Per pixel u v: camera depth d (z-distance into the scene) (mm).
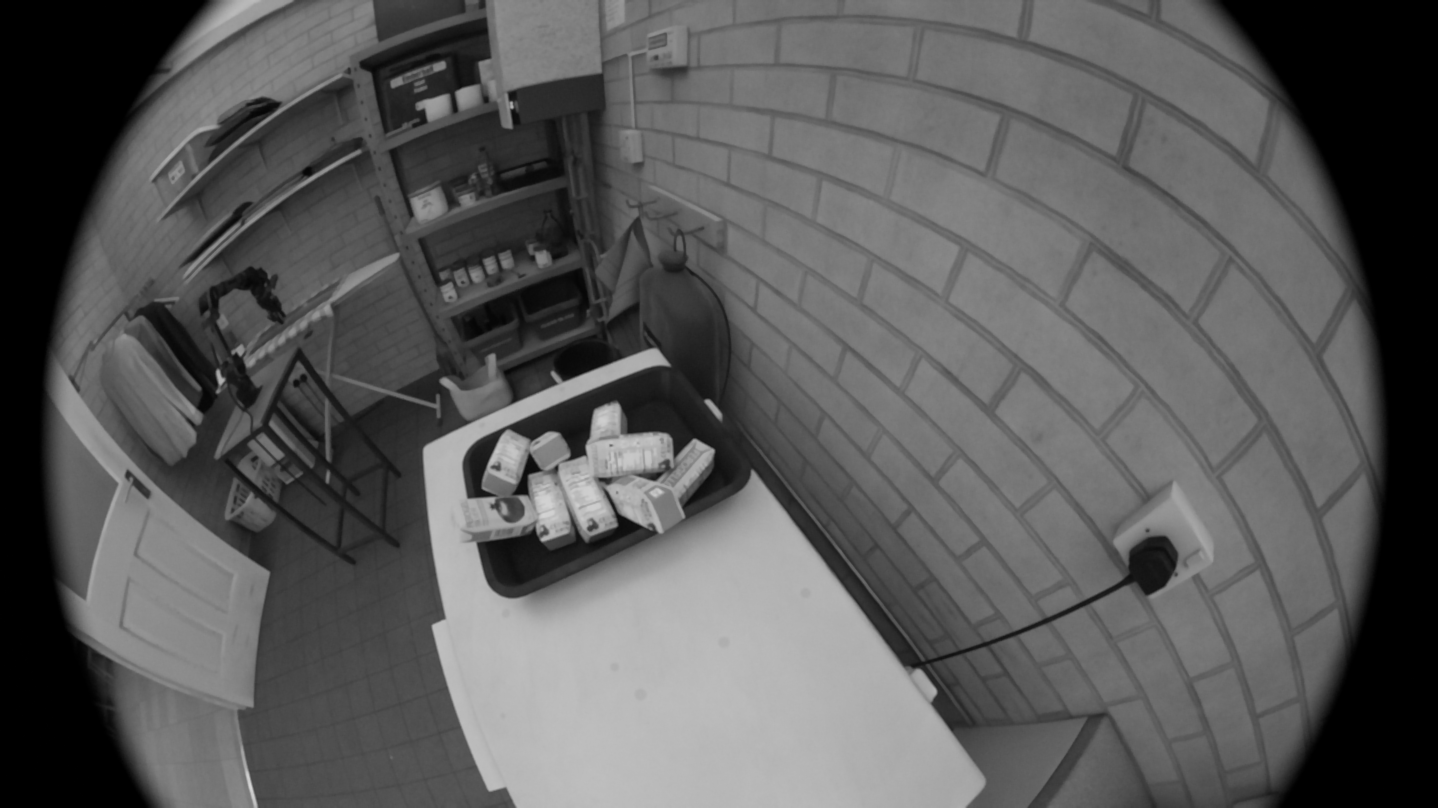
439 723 870
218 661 480
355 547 1120
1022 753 329
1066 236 203
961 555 473
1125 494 226
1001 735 422
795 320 616
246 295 830
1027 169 201
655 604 429
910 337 425
